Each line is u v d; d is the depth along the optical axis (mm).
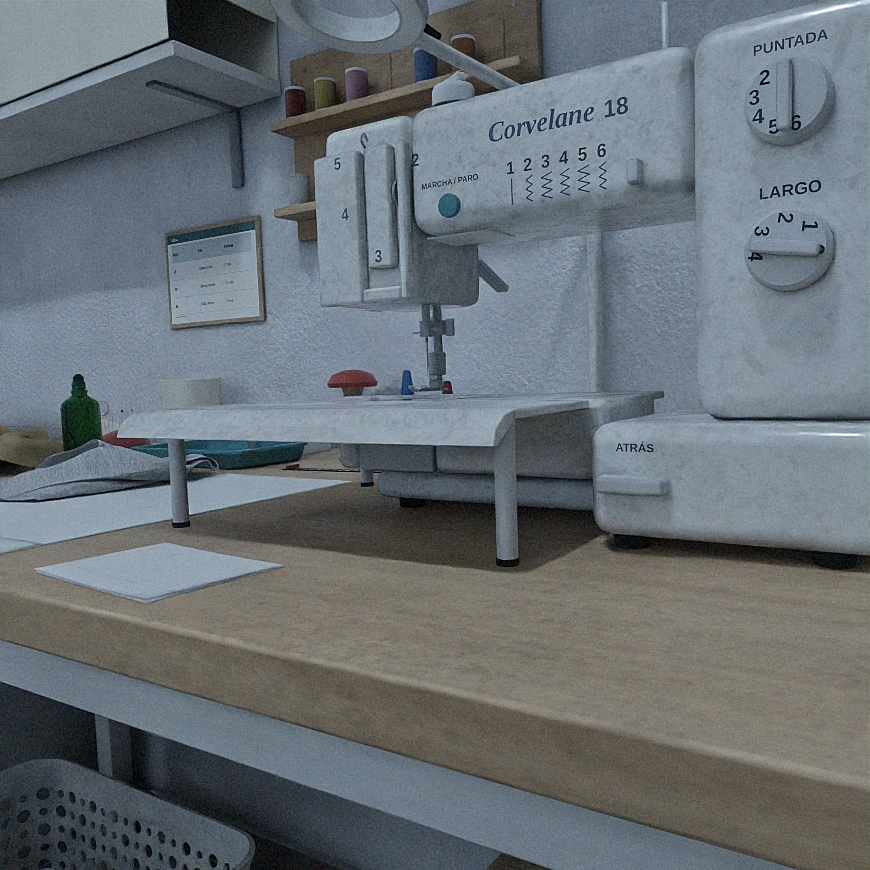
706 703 256
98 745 1501
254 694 329
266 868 1366
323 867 1290
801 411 430
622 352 954
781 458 414
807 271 406
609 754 244
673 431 447
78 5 1133
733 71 429
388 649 316
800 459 409
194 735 400
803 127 402
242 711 378
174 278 1370
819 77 396
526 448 533
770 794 218
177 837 1154
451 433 417
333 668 304
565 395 587
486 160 528
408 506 648
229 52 1257
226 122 1279
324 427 466
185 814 1146
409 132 571
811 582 391
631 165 468
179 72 1105
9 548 532
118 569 457
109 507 700
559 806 289
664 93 462
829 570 412
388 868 1227
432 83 994
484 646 316
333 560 472
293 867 1329
